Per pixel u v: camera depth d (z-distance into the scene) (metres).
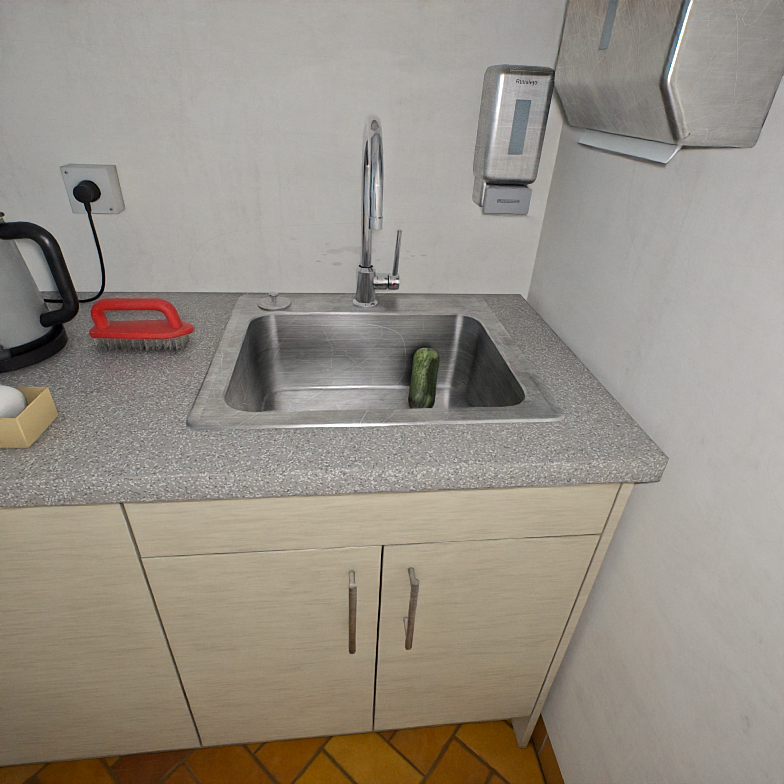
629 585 0.774
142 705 0.898
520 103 0.858
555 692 1.045
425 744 1.156
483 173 0.920
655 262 0.698
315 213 1.012
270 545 0.712
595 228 0.856
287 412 0.693
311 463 0.607
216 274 1.057
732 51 0.473
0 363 0.743
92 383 0.739
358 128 0.938
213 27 0.836
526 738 1.133
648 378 0.718
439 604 0.829
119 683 0.854
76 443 0.619
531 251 1.102
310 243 1.043
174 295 1.049
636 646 0.758
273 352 1.025
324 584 0.770
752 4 0.454
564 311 0.976
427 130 0.952
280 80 0.885
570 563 0.806
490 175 0.917
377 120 0.756
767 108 0.505
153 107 0.887
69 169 0.886
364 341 1.038
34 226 0.717
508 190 0.929
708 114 0.500
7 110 0.867
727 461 0.576
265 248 1.039
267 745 1.140
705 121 0.503
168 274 1.046
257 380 0.990
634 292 0.748
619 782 0.811
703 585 0.617
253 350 0.972
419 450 0.638
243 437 0.644
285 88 0.892
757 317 0.532
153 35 0.833
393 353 1.058
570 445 0.661
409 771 1.109
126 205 0.967
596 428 0.698
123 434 0.639
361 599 0.800
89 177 0.896
